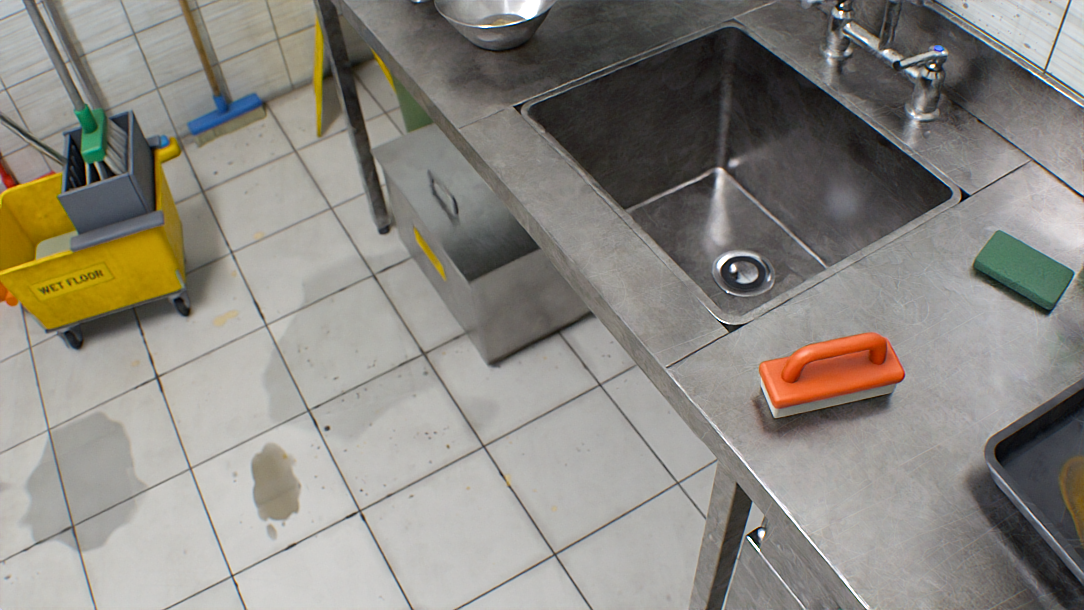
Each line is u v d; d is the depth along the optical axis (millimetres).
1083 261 1040
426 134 2131
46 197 2158
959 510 849
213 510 1909
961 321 998
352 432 2016
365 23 1489
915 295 1028
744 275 1449
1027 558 808
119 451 2025
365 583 1778
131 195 1931
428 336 2176
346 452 1983
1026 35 1099
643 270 1086
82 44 2399
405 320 2214
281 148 2688
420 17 1488
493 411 2024
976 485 865
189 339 2230
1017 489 814
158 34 2505
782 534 894
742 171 1563
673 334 1021
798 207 1461
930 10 1210
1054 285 1002
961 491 862
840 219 1375
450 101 1330
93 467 2000
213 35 2601
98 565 1836
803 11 1421
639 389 2030
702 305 1045
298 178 2591
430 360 2129
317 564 1812
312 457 1980
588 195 1177
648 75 1392
